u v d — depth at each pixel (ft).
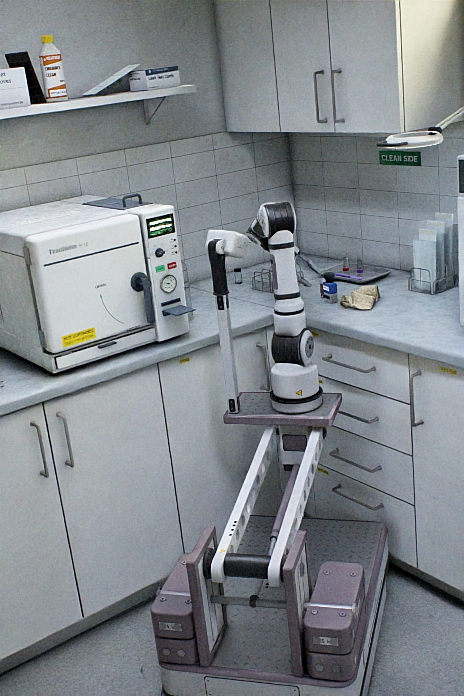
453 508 8.652
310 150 11.707
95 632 9.436
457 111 8.797
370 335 8.799
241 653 7.617
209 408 9.588
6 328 9.127
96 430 8.761
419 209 10.470
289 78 10.139
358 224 11.368
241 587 8.553
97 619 9.518
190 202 11.212
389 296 9.929
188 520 9.723
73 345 8.436
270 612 8.127
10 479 8.288
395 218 10.820
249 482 8.241
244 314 9.855
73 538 8.850
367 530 9.299
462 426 8.251
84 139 10.173
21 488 8.378
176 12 10.573
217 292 8.639
